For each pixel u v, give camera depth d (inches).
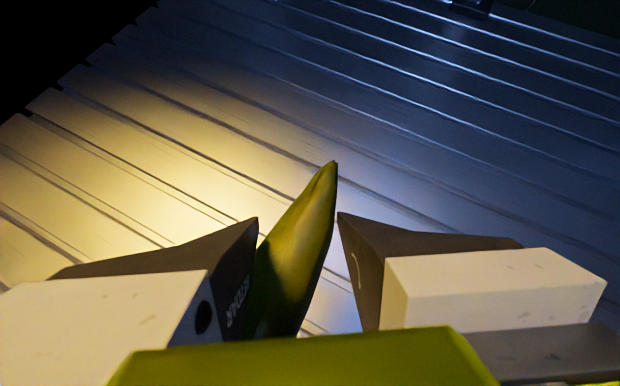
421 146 11.08
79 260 9.10
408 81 12.65
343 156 10.76
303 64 13.34
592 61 13.62
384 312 2.08
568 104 12.32
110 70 12.44
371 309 2.46
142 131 11.56
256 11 14.58
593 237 9.60
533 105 12.23
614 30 44.84
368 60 13.35
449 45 13.83
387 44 13.99
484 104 12.39
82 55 29.15
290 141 11.00
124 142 10.75
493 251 2.02
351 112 12.08
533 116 11.95
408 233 2.72
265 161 10.56
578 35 14.48
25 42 26.26
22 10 25.05
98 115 11.29
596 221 9.87
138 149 10.63
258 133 11.13
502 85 12.97
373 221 3.44
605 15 43.85
